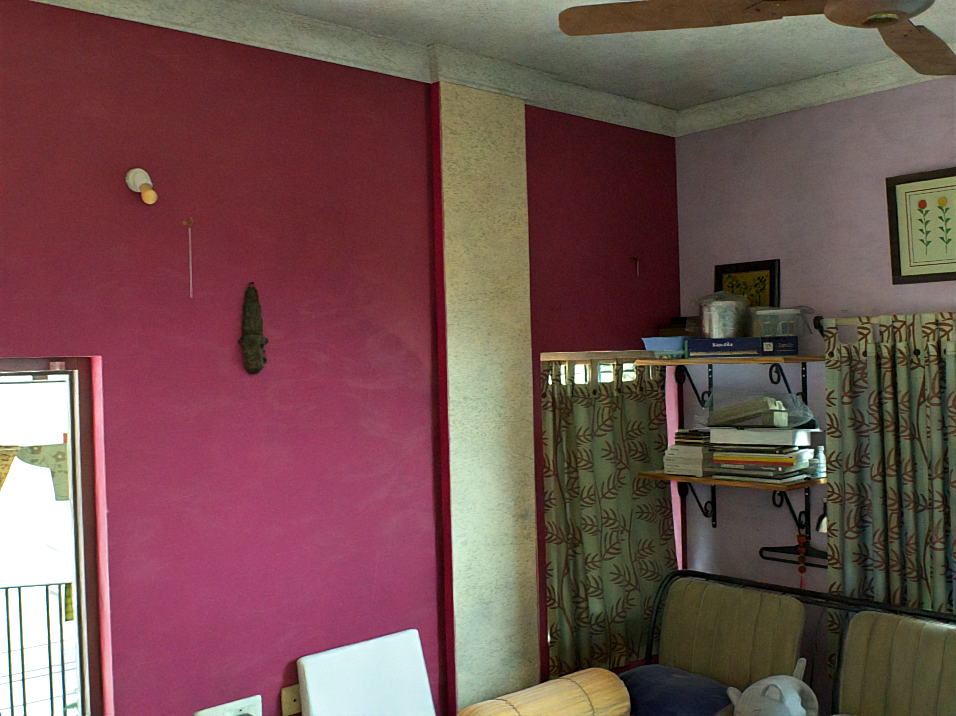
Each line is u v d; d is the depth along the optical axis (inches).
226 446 109.74
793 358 139.95
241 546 110.71
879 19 68.22
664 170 165.74
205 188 108.63
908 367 133.50
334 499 119.37
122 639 101.06
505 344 137.07
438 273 130.67
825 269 147.22
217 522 108.77
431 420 130.00
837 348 142.26
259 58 113.54
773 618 139.68
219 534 108.90
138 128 103.46
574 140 150.42
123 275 102.09
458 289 131.38
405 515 126.71
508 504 136.82
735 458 146.02
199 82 108.34
